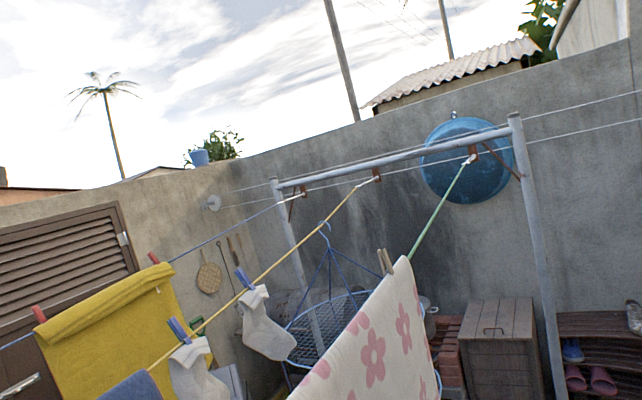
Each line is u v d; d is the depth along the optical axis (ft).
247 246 10.884
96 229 7.378
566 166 6.678
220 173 10.468
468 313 7.482
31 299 6.159
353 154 8.781
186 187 9.401
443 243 8.190
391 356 1.446
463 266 8.085
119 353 3.033
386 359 1.415
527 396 6.372
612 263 6.619
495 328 6.445
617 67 5.958
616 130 6.150
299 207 9.937
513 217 7.353
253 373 10.241
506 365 6.450
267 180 10.273
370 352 1.331
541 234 4.221
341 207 9.281
